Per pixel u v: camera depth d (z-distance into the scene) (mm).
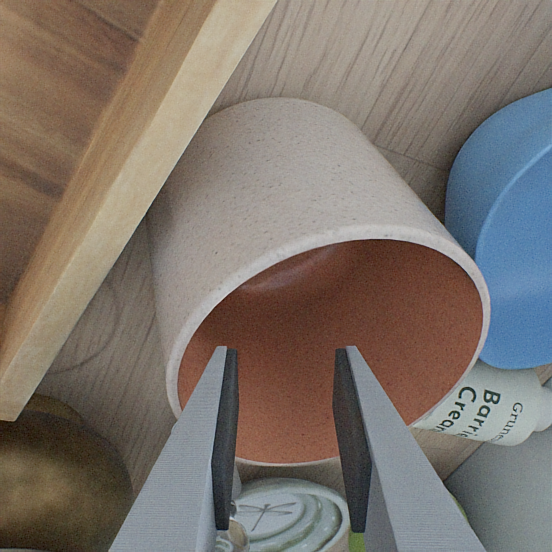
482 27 166
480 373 238
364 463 77
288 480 289
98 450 209
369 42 162
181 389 144
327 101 172
